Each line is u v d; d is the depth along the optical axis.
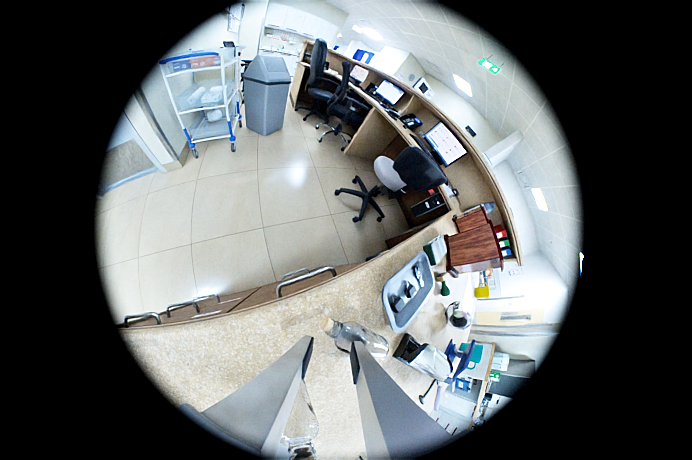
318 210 1.064
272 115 0.918
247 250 0.707
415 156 0.517
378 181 1.655
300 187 1.064
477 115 1.536
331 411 0.063
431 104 0.664
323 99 1.242
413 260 0.201
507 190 1.842
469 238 0.264
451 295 0.277
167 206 0.447
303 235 0.929
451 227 0.456
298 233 0.917
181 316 0.135
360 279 0.164
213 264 0.562
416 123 0.988
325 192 1.167
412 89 0.721
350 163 1.522
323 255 0.944
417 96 0.753
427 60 1.245
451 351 0.181
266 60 0.409
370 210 1.355
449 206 0.661
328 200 1.149
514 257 0.417
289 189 1.008
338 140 1.634
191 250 0.503
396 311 0.160
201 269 0.507
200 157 0.675
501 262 0.151
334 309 0.134
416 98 0.815
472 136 1.931
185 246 0.483
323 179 1.215
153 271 0.282
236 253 0.664
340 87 0.904
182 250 0.463
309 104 1.819
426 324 0.190
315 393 0.074
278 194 0.948
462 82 1.050
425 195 1.315
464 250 0.267
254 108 0.775
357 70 1.171
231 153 0.846
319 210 1.069
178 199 0.513
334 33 1.080
